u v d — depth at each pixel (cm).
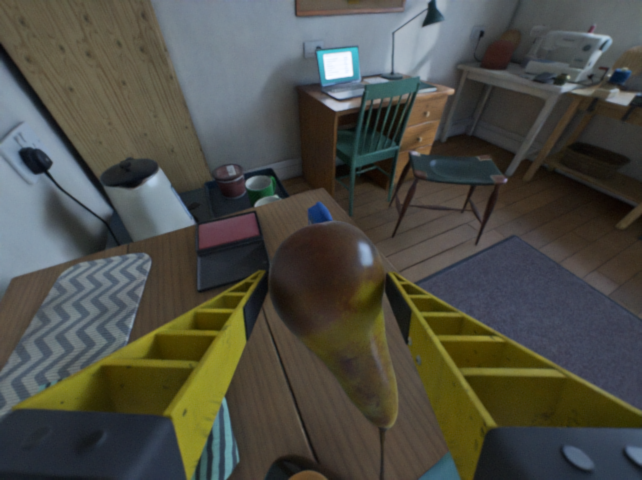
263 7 142.8
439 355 7.5
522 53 224.3
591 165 181.8
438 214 185.4
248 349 29.6
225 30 141.8
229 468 21.0
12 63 58.2
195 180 90.7
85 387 6.8
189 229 45.0
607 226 173.9
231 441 22.3
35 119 60.1
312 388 26.6
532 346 114.8
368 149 158.7
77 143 69.1
